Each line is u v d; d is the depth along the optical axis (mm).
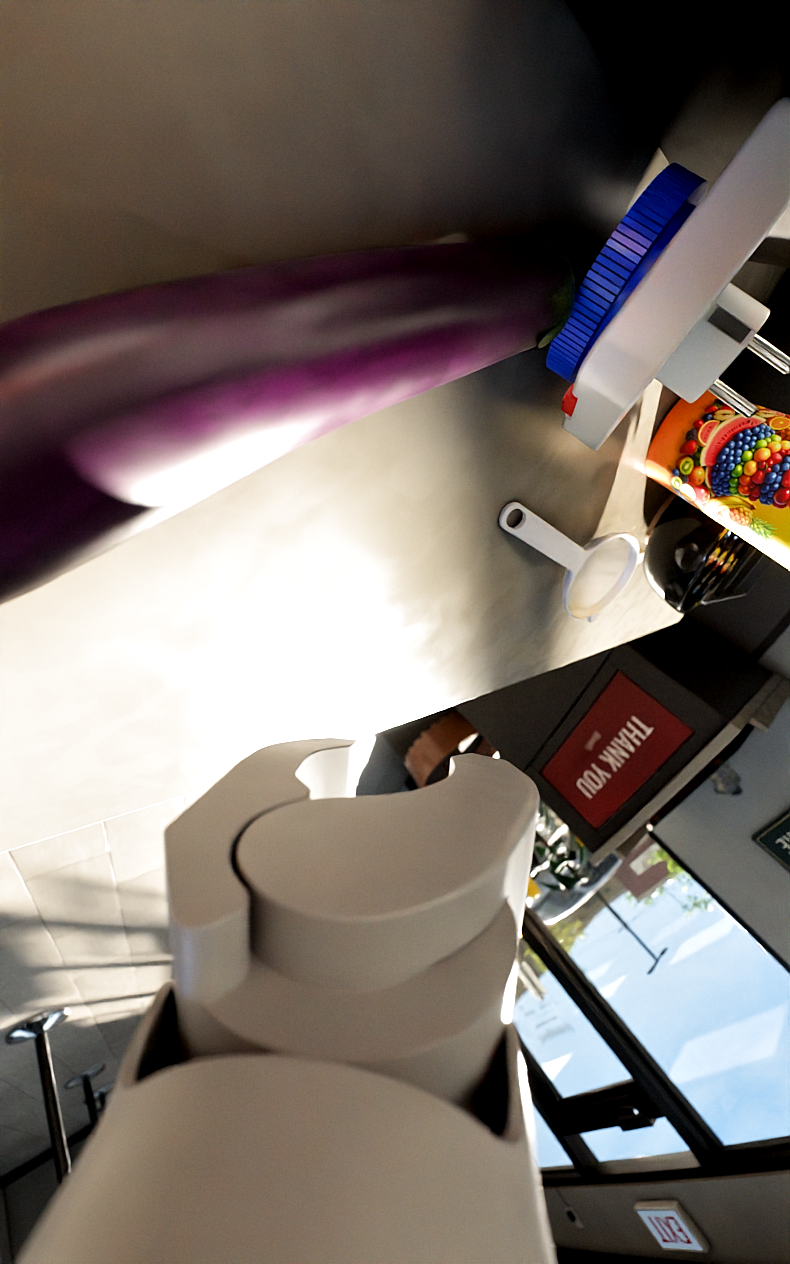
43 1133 3983
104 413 75
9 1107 2959
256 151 92
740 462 238
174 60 76
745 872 1521
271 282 88
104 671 158
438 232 127
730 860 1558
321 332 92
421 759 1922
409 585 229
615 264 123
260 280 87
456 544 230
